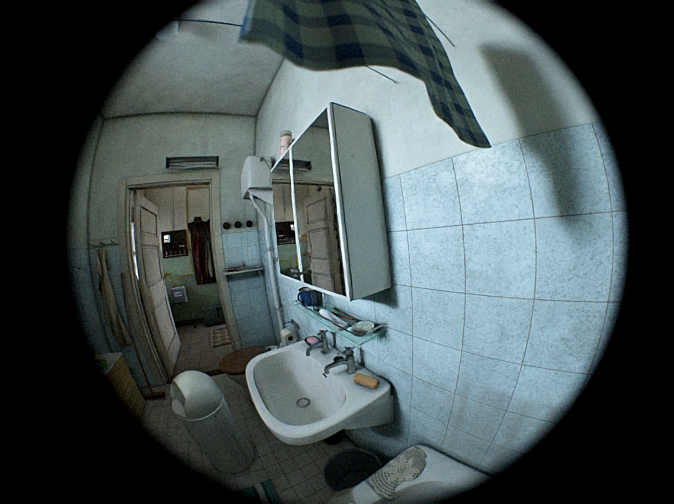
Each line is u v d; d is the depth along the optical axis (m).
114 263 1.042
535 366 0.232
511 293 0.293
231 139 1.790
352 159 0.492
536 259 0.253
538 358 0.231
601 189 0.142
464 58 0.283
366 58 0.064
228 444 0.581
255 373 0.687
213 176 1.683
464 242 0.373
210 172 1.663
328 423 0.414
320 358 0.778
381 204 0.545
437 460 0.347
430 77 0.104
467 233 0.366
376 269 0.521
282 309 1.512
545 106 0.191
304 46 0.061
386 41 0.066
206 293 3.058
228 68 1.109
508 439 0.229
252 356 1.331
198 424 0.520
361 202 0.501
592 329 0.151
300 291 0.868
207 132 1.624
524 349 0.259
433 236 0.434
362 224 0.499
